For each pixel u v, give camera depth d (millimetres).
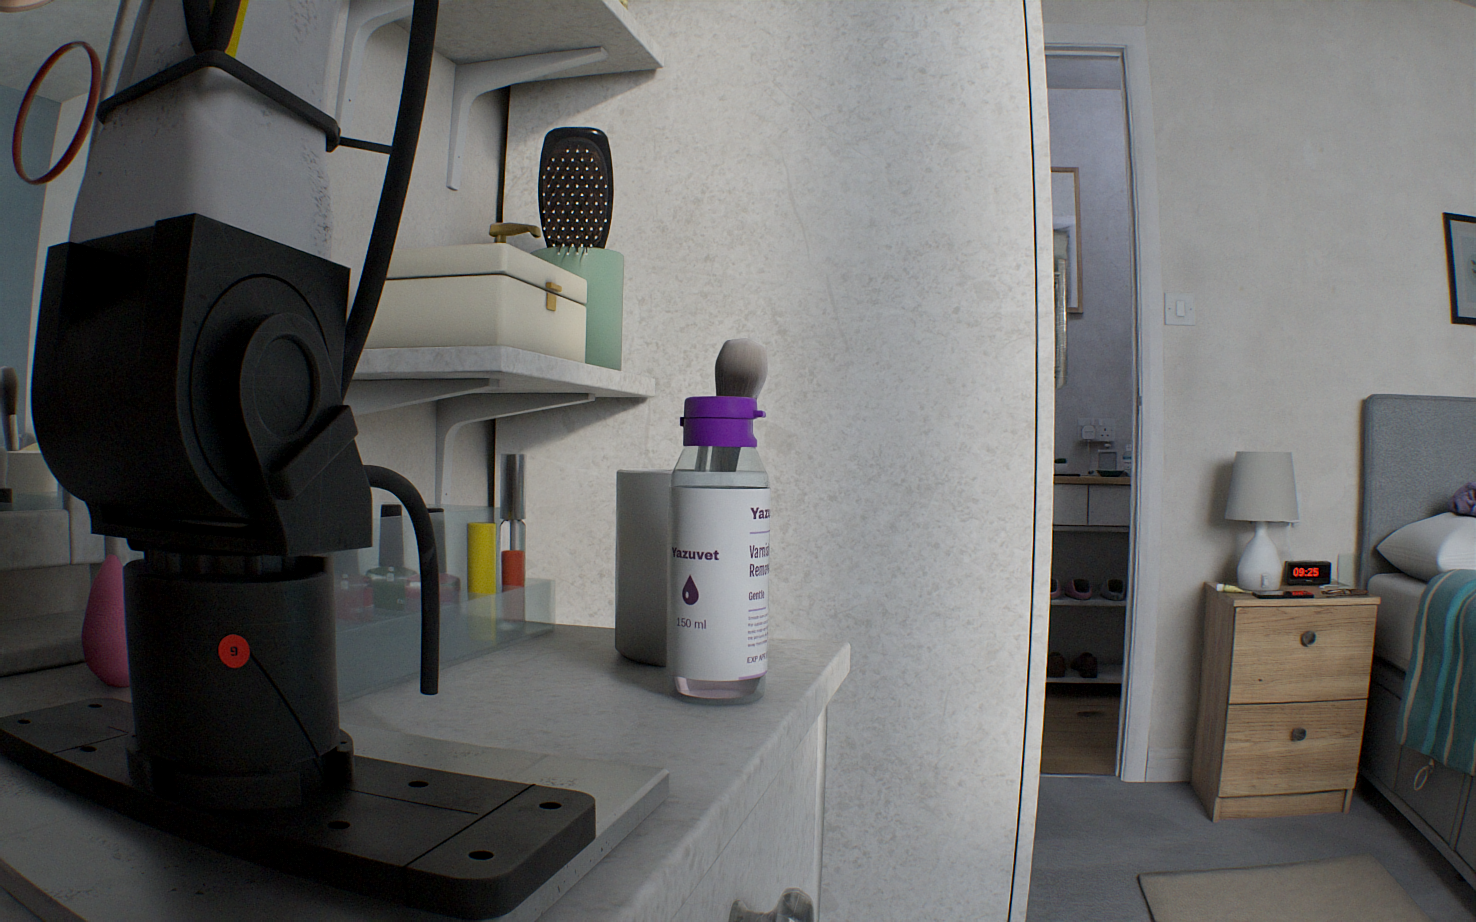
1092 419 4014
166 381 213
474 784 281
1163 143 2724
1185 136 2709
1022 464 982
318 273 260
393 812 252
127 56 238
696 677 474
